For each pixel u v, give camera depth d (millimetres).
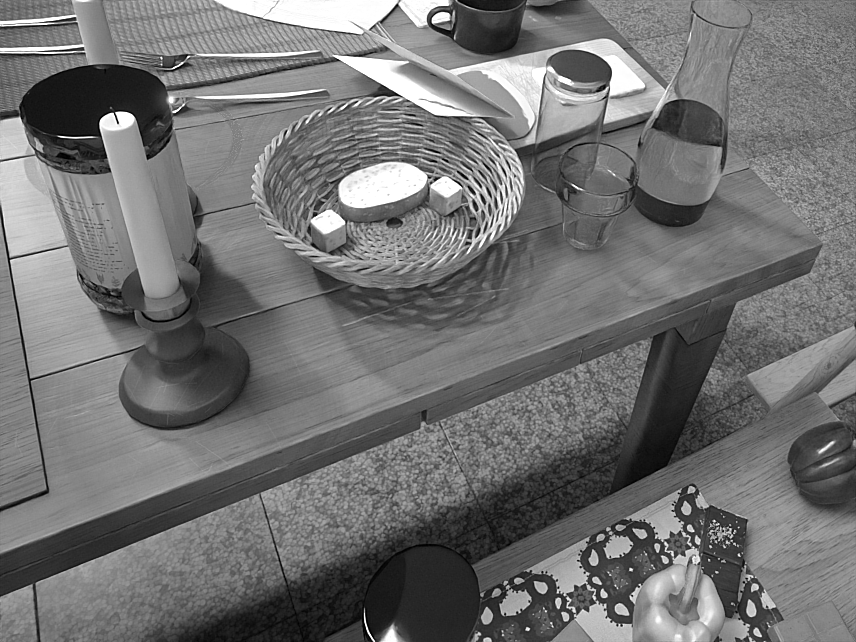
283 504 1314
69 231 609
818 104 2509
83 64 892
